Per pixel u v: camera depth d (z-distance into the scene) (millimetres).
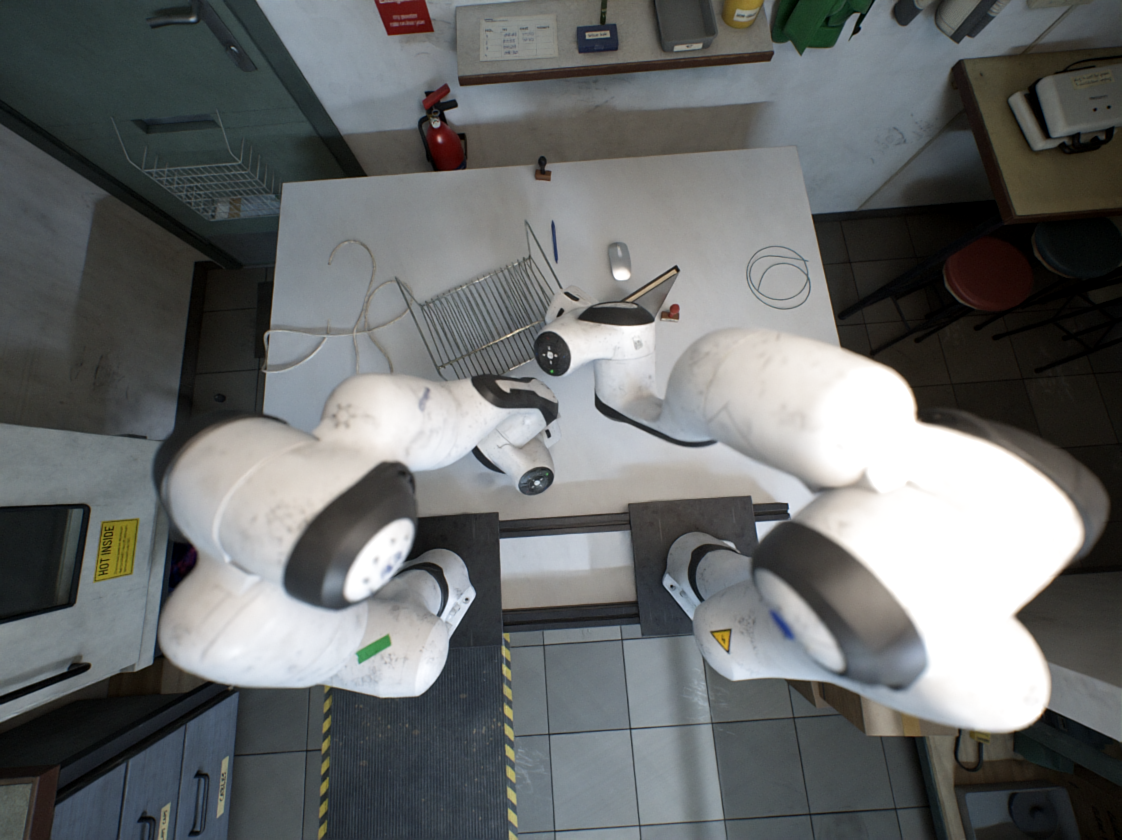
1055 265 1356
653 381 559
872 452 231
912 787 1447
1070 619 1118
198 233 1681
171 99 1131
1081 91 1032
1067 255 1347
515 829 1447
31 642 798
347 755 1505
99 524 929
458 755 1495
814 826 1430
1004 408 1715
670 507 868
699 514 864
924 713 265
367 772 1492
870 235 1893
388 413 331
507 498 925
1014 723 234
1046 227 1371
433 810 1463
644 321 510
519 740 1505
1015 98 1109
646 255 1042
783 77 1195
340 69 1084
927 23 1076
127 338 1549
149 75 1065
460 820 1453
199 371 1831
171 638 267
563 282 1032
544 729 1510
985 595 201
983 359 1760
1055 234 1363
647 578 840
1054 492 218
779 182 1077
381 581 286
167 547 1109
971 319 1798
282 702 1549
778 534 255
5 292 1212
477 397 469
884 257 1869
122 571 969
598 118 1286
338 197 1098
